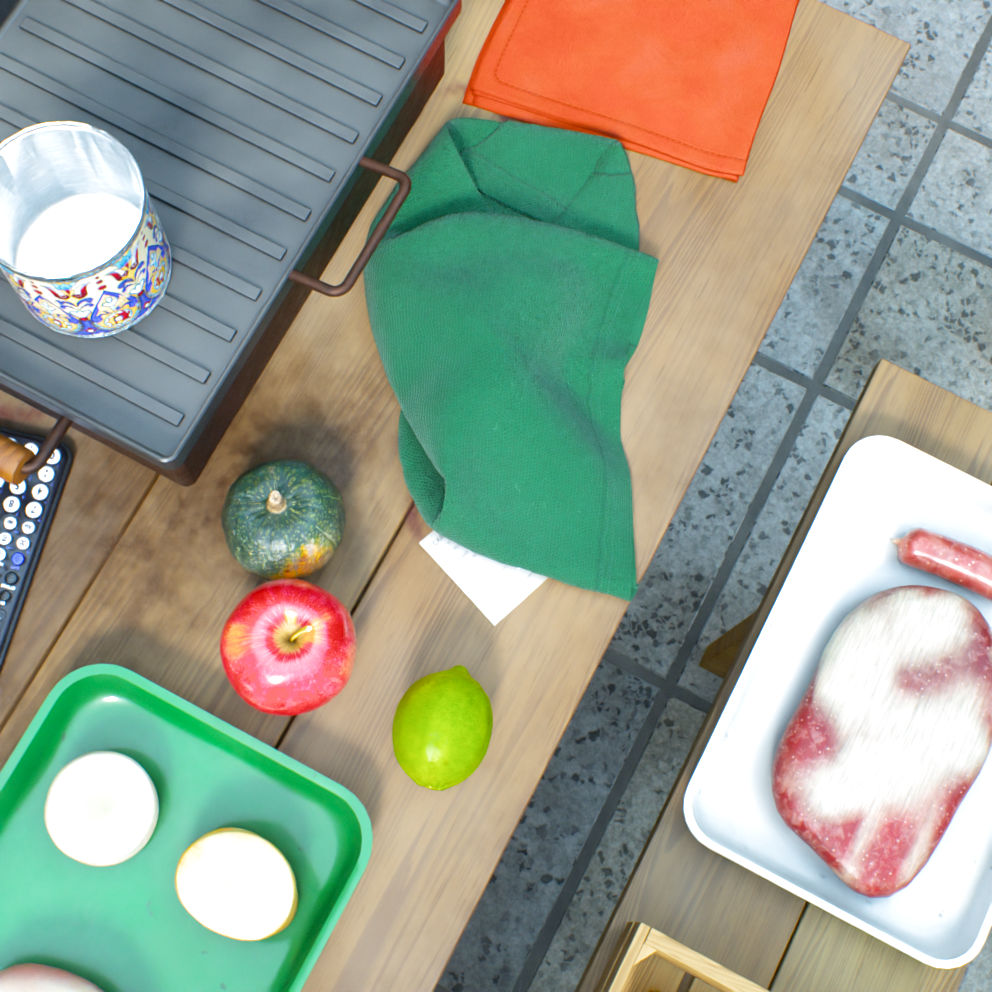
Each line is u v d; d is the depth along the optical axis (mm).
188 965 829
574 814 1589
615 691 1627
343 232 904
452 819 859
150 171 847
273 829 851
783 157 988
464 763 824
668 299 956
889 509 1226
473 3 1011
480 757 835
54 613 884
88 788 832
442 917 844
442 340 896
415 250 921
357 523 906
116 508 902
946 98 1850
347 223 903
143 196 751
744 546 1679
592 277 940
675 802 1155
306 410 924
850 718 1136
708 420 934
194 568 894
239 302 827
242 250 836
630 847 1581
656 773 1604
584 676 886
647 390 938
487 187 967
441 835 857
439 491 900
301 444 918
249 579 893
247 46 872
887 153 1826
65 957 828
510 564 892
